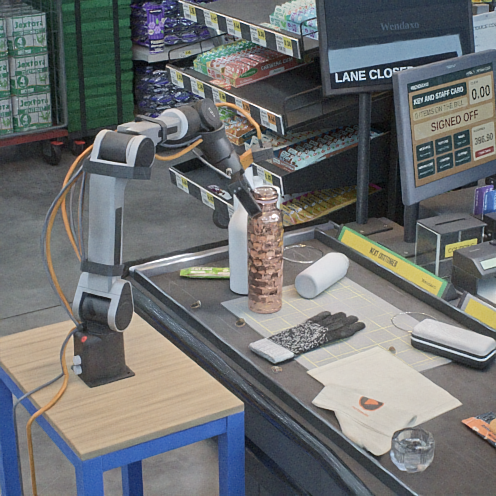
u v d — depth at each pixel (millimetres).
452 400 2016
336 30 2591
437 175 2535
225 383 2075
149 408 1959
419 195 2504
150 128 2021
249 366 2110
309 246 2678
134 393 2007
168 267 2554
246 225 2379
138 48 6103
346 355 2176
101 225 1979
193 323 2288
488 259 2398
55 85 5778
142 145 1973
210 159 2227
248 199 2259
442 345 2152
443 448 1877
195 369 2088
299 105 2863
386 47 2638
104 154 1997
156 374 2071
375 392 2044
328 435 1907
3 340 2197
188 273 2510
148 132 2018
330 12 2581
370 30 2619
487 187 2586
